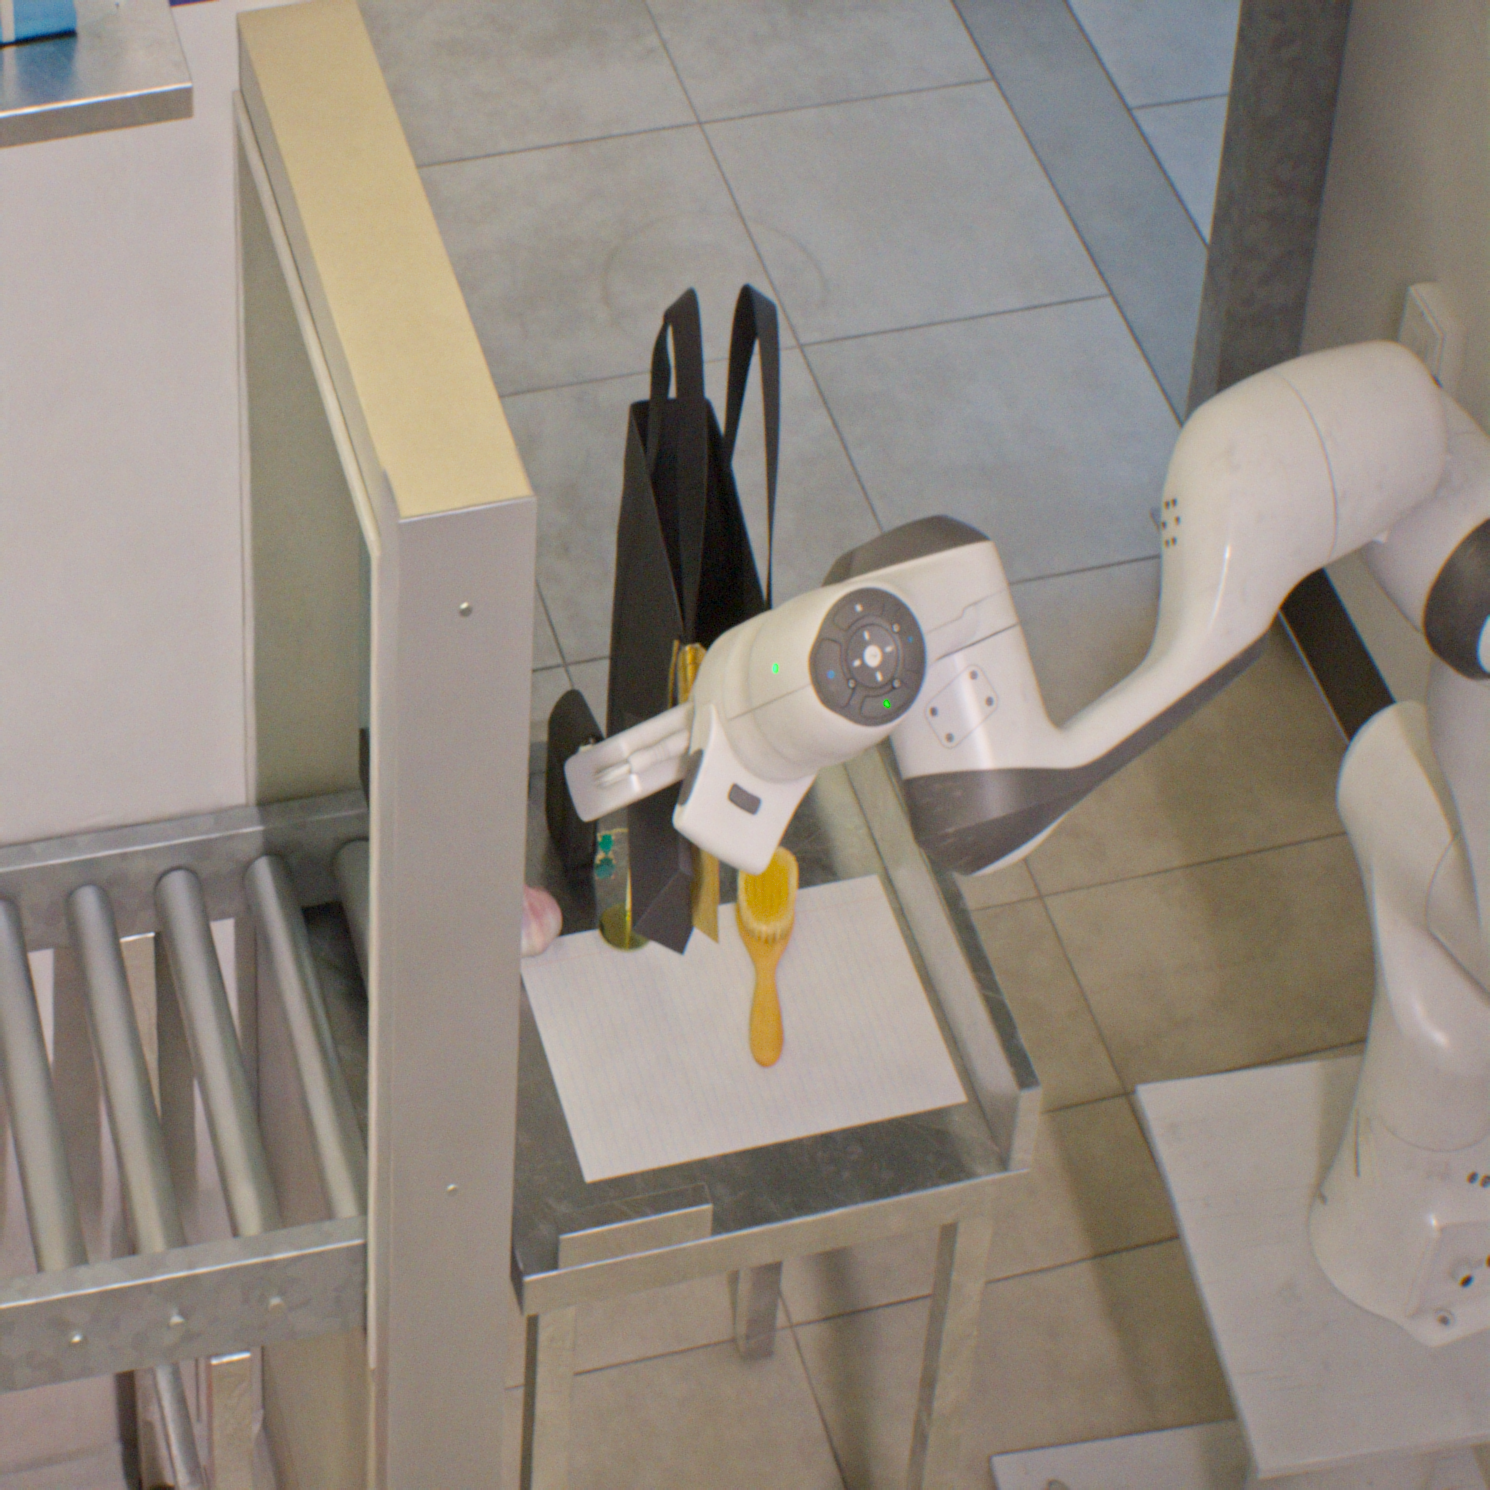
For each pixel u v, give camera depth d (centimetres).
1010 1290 349.0
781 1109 278.5
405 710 232.1
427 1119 252.0
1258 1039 368.8
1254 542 232.3
